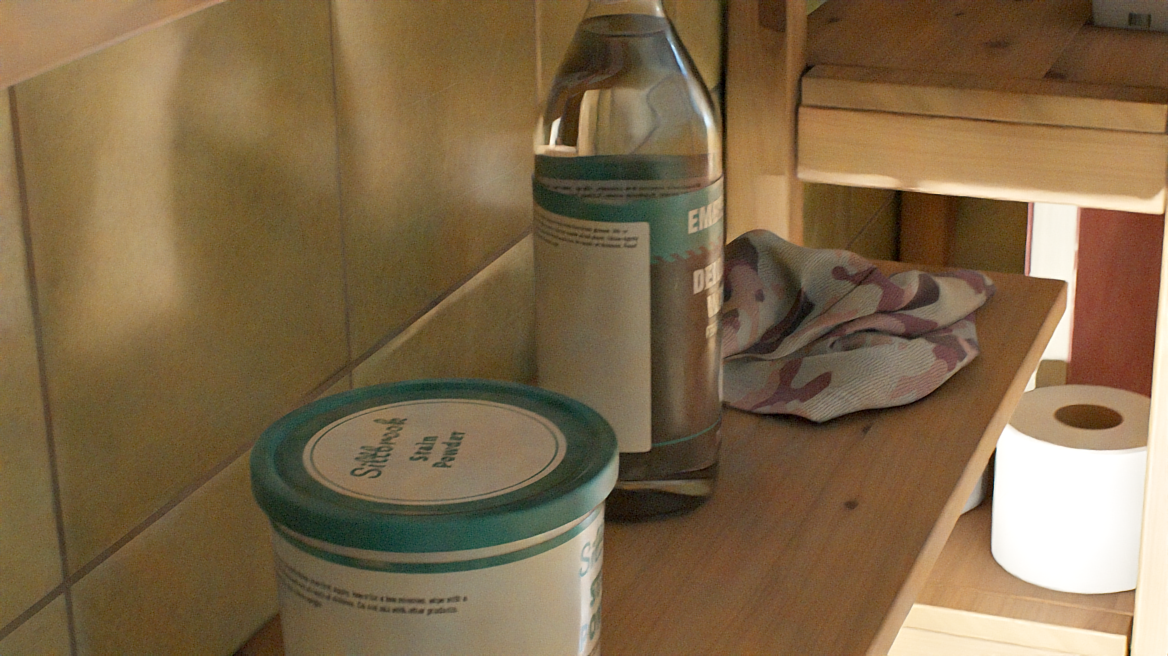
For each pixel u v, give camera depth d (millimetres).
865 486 924
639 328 859
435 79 914
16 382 657
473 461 644
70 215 674
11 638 671
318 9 809
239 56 759
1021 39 1337
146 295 720
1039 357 1098
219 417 775
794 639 800
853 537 878
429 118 912
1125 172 1216
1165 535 1272
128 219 705
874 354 1004
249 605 811
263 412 805
